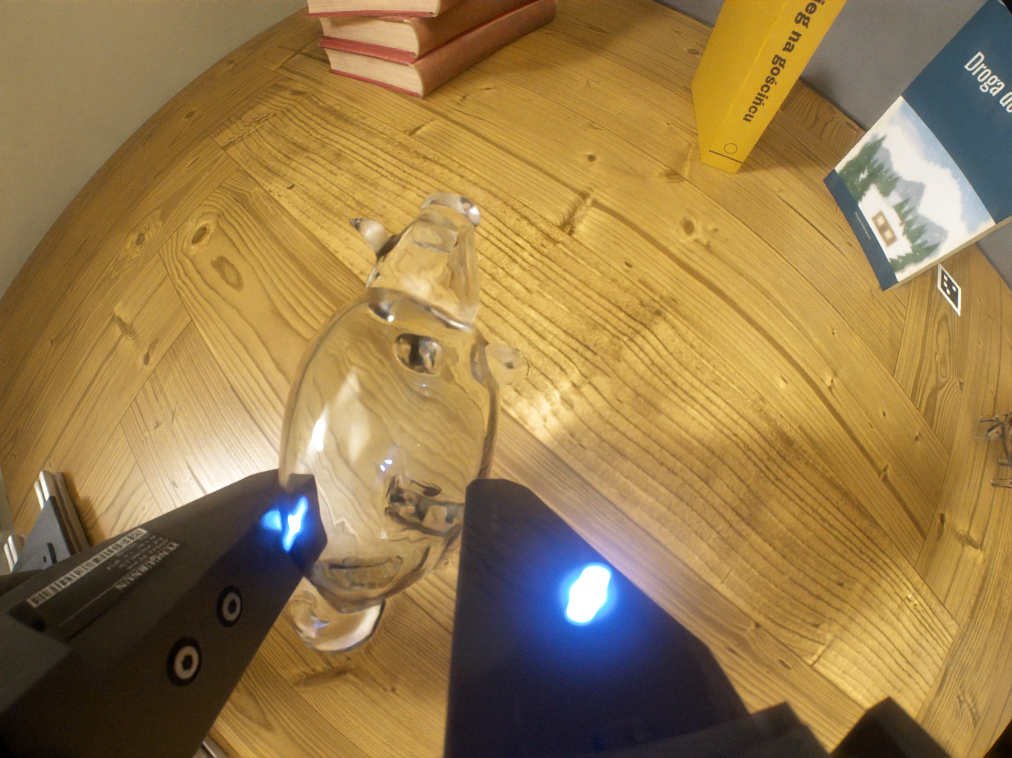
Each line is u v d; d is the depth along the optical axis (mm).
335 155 233
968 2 98
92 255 229
